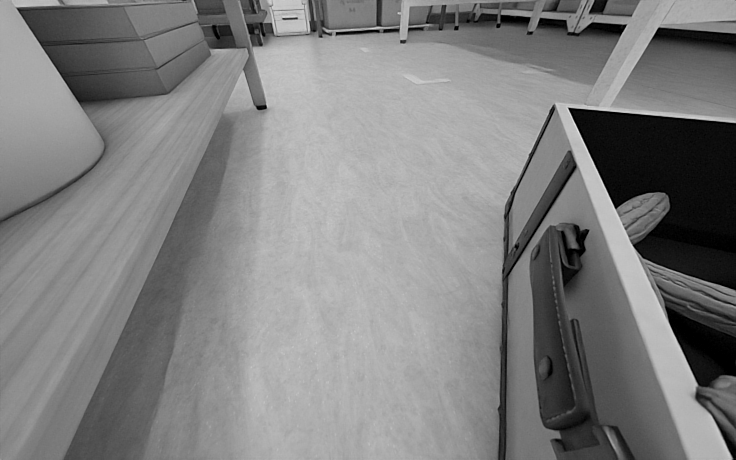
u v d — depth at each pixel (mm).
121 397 212
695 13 522
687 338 225
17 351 93
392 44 1618
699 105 682
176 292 286
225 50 615
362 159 506
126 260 126
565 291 151
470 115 669
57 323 101
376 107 734
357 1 1955
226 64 485
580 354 106
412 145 546
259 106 735
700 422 73
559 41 1543
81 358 95
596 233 137
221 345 241
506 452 169
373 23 2071
